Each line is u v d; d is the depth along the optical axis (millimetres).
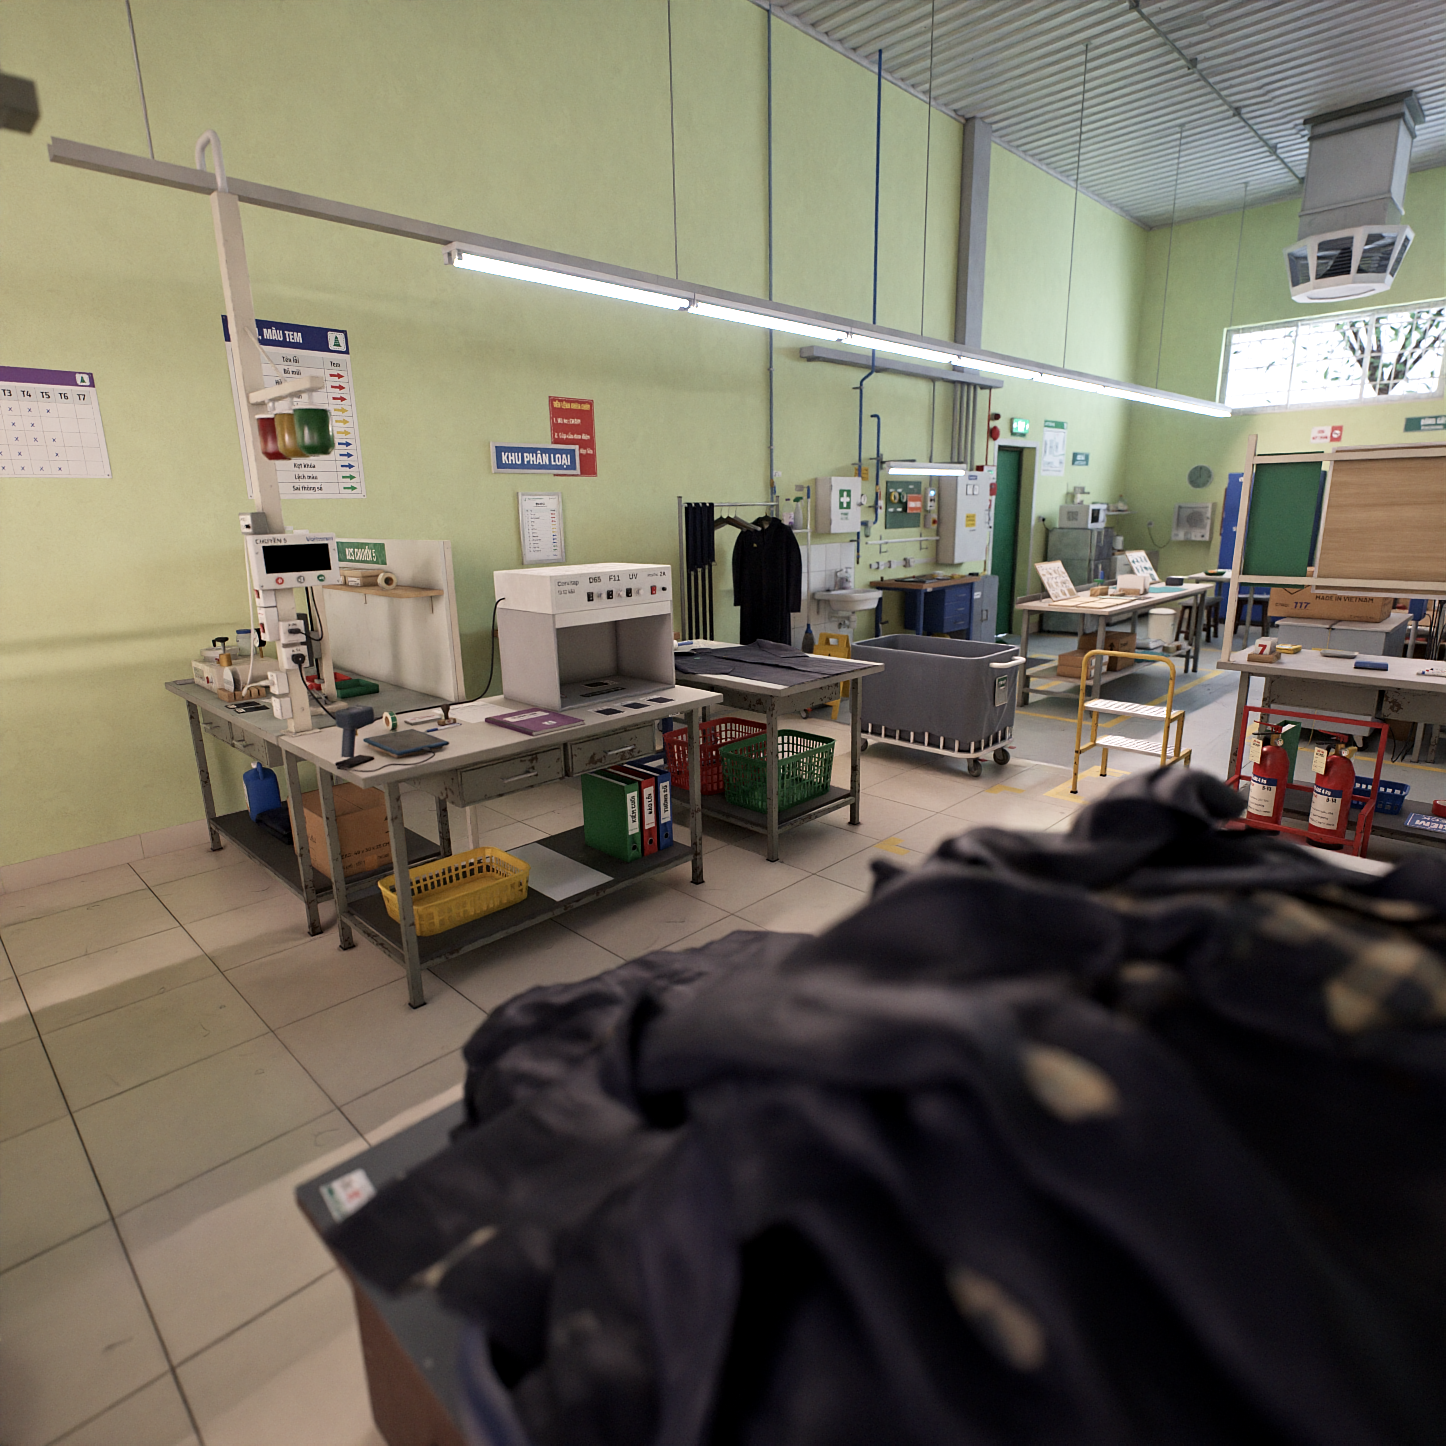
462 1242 940
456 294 4564
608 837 3453
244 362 2619
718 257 5811
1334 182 7651
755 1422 605
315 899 3168
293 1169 2051
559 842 3611
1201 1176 521
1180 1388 487
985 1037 587
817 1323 635
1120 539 10983
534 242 4836
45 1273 1781
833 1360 606
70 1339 1637
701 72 5469
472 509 4823
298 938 3168
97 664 3697
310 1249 1827
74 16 3319
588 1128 1098
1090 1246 529
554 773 2950
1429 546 3310
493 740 2781
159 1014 2701
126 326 3585
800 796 4009
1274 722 5472
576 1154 1057
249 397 2641
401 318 4380
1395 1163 604
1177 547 11132
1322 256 8351
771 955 1815
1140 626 10492
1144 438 11167
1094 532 9527
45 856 3671
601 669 3720
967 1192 545
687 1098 736
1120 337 10601
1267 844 1029
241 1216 1916
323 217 2893
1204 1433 470
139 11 3455
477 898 3096
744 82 5732
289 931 3222
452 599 3272
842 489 6898
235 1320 1669
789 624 6112
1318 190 7739
